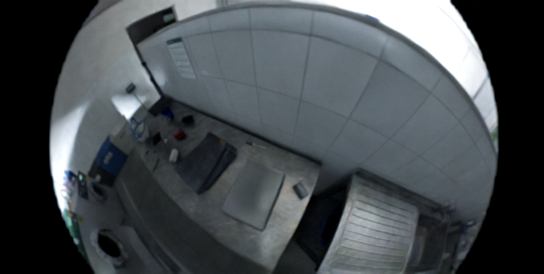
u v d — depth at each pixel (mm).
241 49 415
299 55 352
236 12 290
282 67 415
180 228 1176
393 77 246
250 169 731
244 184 650
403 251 365
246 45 393
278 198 673
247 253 508
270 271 978
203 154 773
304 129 626
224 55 467
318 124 554
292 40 320
